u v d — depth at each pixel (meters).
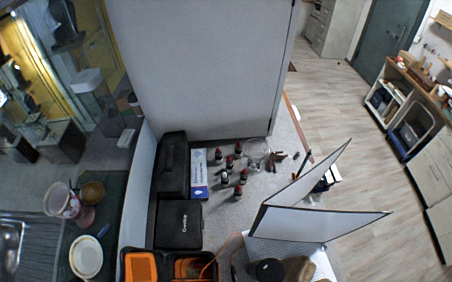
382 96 2.147
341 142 1.969
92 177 0.542
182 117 0.551
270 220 0.305
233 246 0.445
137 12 0.307
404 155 1.664
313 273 0.373
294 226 0.321
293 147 0.674
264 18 0.359
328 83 2.764
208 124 0.589
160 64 0.410
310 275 0.365
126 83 0.922
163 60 0.403
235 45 0.402
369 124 2.187
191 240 0.411
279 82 0.498
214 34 0.375
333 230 0.325
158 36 0.357
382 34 2.299
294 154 0.640
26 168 1.460
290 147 0.674
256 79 0.481
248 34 0.385
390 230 1.270
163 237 0.409
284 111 0.802
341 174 1.694
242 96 0.520
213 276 0.346
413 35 1.727
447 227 0.957
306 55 3.391
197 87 0.477
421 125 1.743
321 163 0.301
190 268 0.391
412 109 1.763
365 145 1.947
